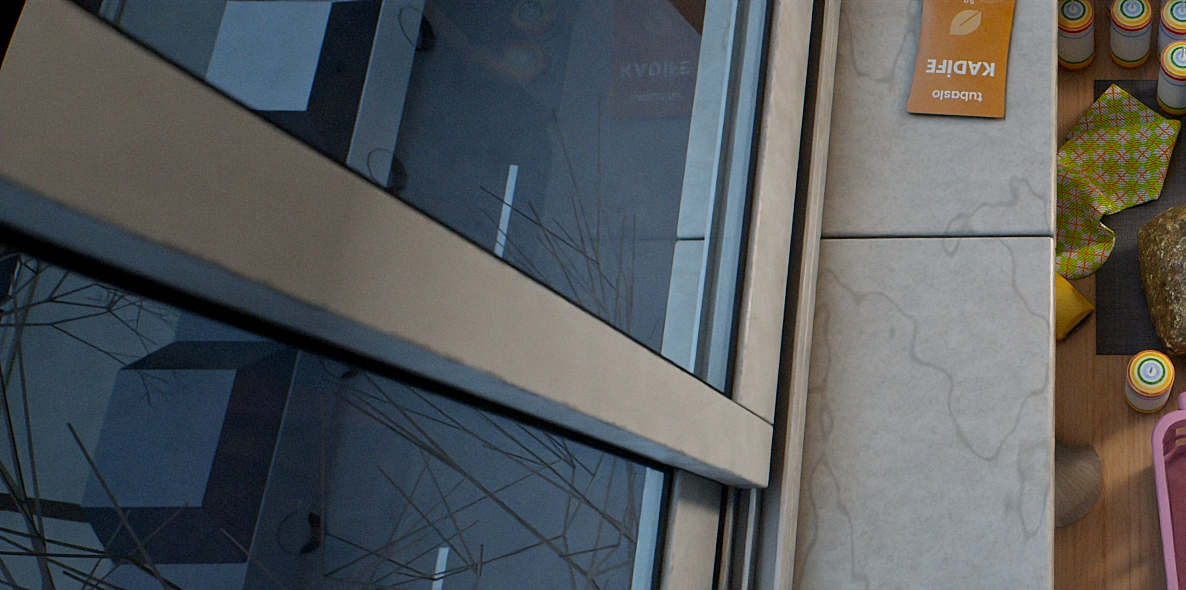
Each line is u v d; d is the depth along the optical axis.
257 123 0.195
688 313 0.541
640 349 0.352
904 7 0.599
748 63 0.501
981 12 0.592
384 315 0.227
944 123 0.576
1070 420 0.680
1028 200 0.562
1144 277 0.669
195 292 0.208
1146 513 0.663
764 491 0.501
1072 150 0.733
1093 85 0.756
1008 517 0.510
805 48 0.553
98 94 0.163
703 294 0.522
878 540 0.507
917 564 0.503
